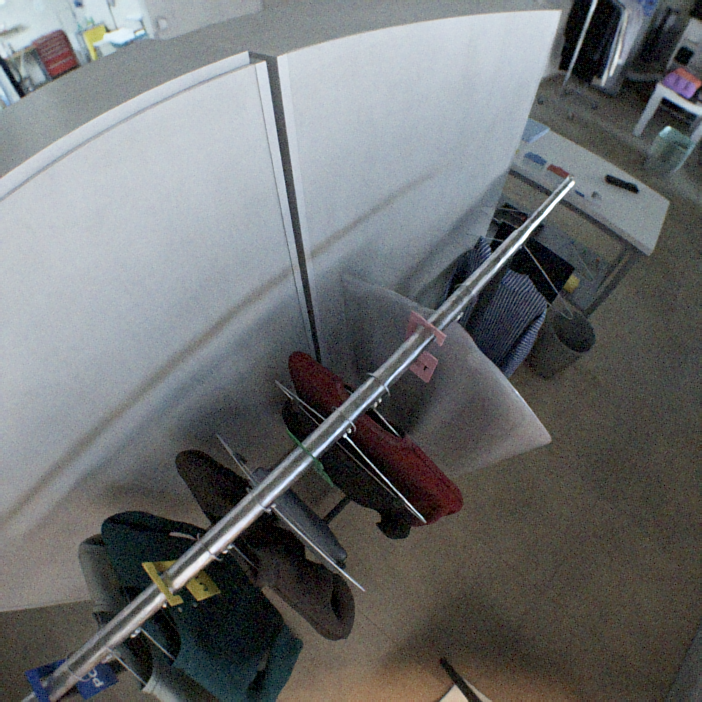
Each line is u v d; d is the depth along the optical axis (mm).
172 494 987
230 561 936
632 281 2222
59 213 331
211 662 460
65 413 507
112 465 686
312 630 1297
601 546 1411
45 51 4718
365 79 543
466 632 1275
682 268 2320
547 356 1717
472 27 619
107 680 376
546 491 1563
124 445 683
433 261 1445
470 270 948
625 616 1233
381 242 1002
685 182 3040
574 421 1730
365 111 601
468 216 1420
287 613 1331
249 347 839
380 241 994
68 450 555
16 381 399
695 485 1506
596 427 1708
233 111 420
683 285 2226
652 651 1128
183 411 785
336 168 658
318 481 1618
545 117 3486
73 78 411
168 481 922
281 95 455
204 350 715
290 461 442
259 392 1022
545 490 1565
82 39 4199
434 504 692
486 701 967
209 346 720
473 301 1032
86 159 318
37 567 643
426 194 1012
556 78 4337
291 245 714
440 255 1464
